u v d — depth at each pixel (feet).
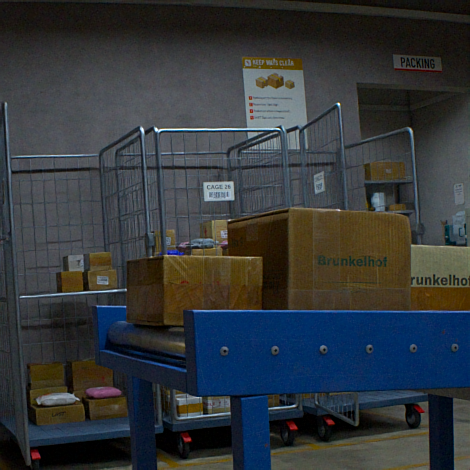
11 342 12.901
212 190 13.811
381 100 28.976
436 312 3.855
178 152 16.456
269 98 17.176
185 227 16.813
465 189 26.719
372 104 28.890
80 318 16.352
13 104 15.923
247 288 4.291
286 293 4.068
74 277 14.523
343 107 17.601
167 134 16.671
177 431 14.116
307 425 16.282
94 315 5.249
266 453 3.661
